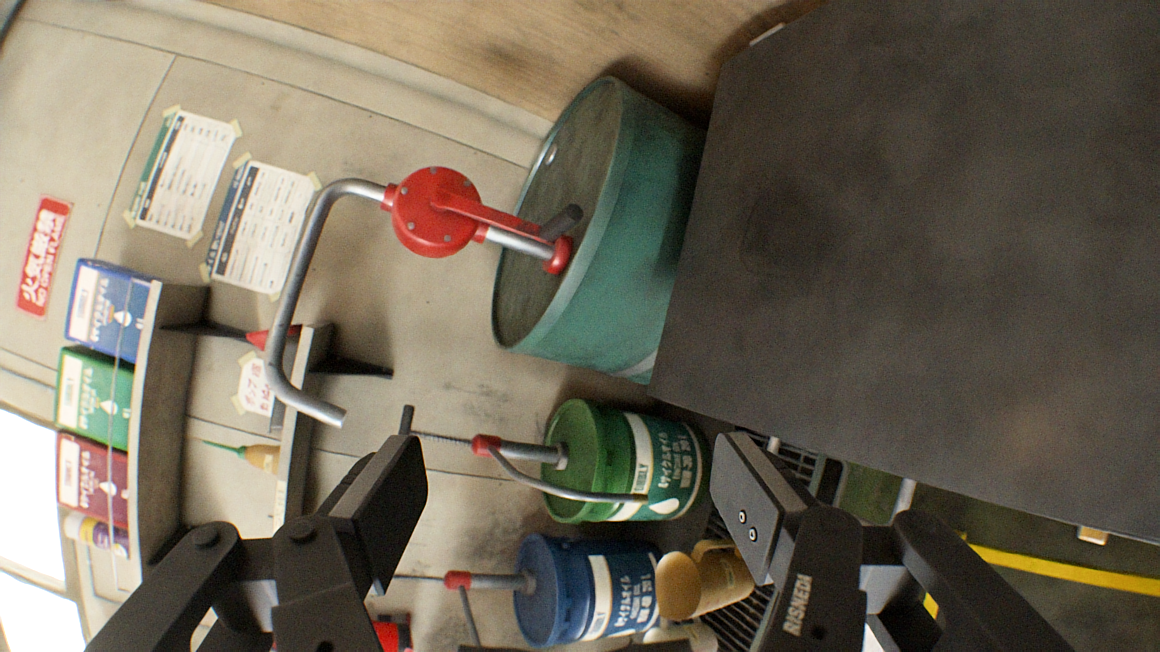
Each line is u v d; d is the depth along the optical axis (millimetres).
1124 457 109
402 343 935
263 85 721
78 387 442
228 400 729
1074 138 152
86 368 454
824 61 357
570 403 1006
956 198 224
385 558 72
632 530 1203
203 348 699
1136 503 97
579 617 820
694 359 431
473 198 529
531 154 1066
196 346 690
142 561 462
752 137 436
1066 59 151
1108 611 339
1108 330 130
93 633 450
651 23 579
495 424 1053
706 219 476
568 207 476
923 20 255
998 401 178
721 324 409
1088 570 355
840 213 313
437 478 980
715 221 460
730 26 541
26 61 341
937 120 242
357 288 878
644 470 887
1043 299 165
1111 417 120
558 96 860
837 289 300
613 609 866
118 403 493
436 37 698
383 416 915
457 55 755
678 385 442
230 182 710
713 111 521
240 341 744
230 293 729
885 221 273
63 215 481
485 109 971
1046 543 497
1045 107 168
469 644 1013
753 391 350
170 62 585
